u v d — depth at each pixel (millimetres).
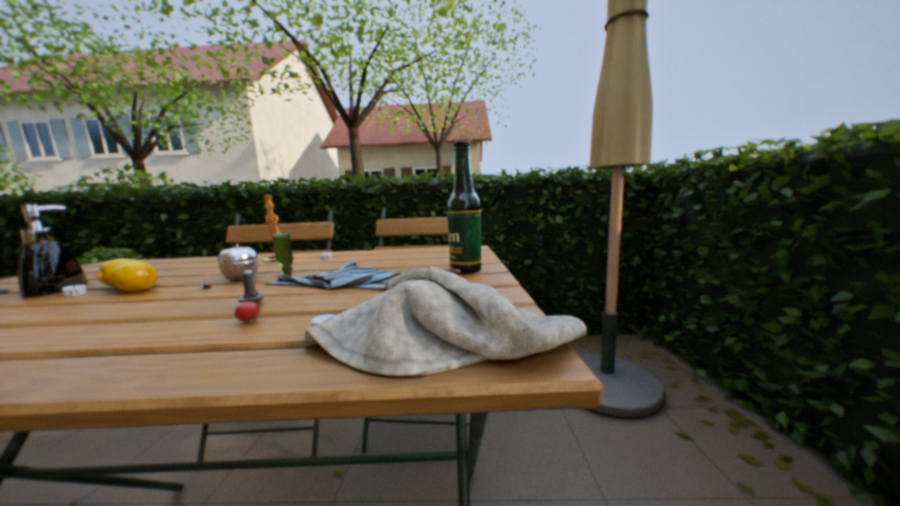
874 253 871
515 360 251
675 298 1704
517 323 231
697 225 1525
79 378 251
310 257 821
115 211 1972
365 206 1883
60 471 616
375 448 1132
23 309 450
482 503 910
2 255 1983
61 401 221
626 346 1814
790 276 1084
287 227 1288
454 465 1045
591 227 1910
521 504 902
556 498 916
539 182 1849
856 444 927
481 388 219
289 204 1934
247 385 231
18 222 2002
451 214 544
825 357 967
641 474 983
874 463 887
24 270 510
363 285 501
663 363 1617
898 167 817
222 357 277
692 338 1586
